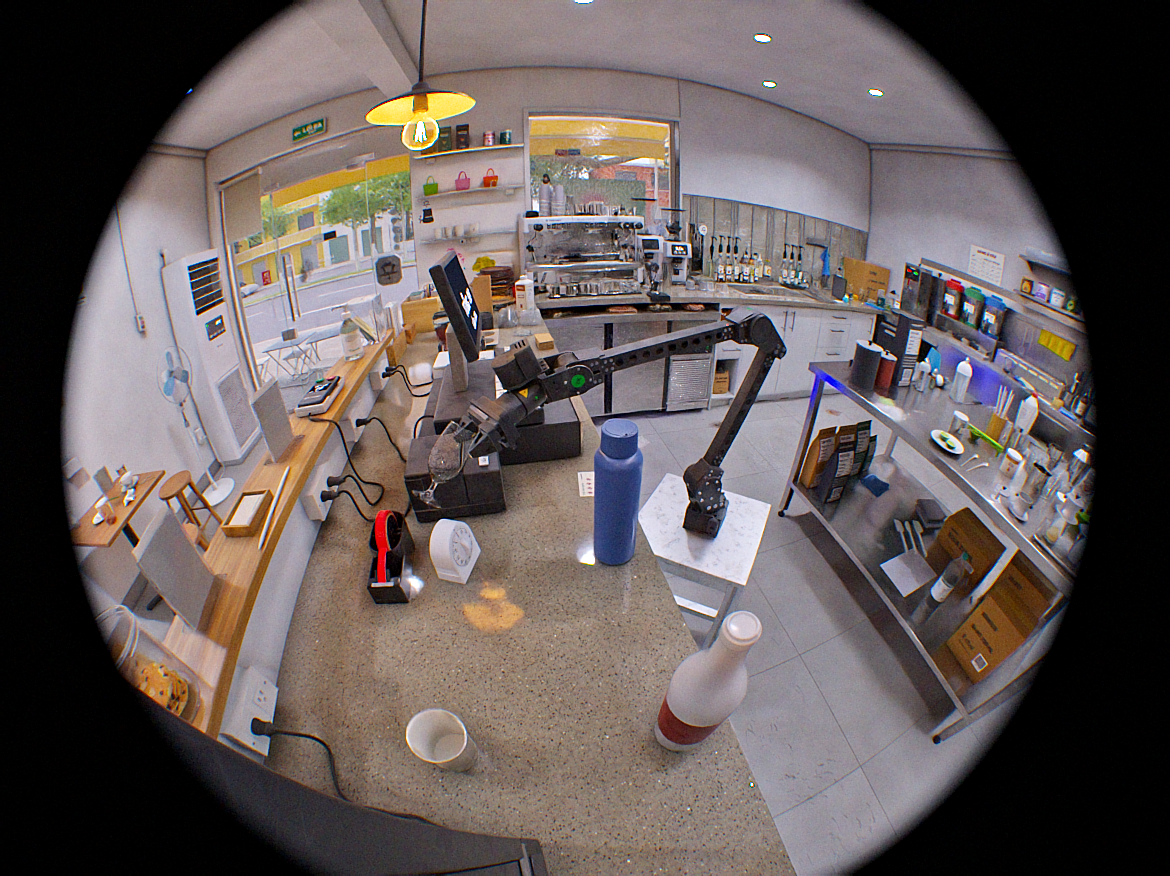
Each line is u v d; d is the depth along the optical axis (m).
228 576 0.404
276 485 0.601
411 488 0.739
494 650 0.545
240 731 0.260
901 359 1.360
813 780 0.809
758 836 0.260
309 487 0.708
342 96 1.889
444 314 1.788
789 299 2.760
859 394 1.340
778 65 1.637
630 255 2.740
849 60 1.212
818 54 1.288
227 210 2.088
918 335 1.299
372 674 0.481
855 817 0.623
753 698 1.170
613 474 0.592
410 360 1.622
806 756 0.902
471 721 0.437
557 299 2.469
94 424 1.031
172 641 0.278
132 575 1.180
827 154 2.802
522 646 0.553
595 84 2.304
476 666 0.518
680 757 0.385
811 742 0.947
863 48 1.017
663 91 2.396
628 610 0.611
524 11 1.240
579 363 0.693
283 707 0.388
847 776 0.775
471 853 0.102
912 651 1.139
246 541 0.472
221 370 2.238
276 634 0.477
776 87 2.067
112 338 1.154
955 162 1.801
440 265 0.711
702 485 0.919
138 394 1.444
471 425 0.709
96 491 1.009
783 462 2.464
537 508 0.832
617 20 1.375
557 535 0.764
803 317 2.829
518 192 2.711
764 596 1.591
